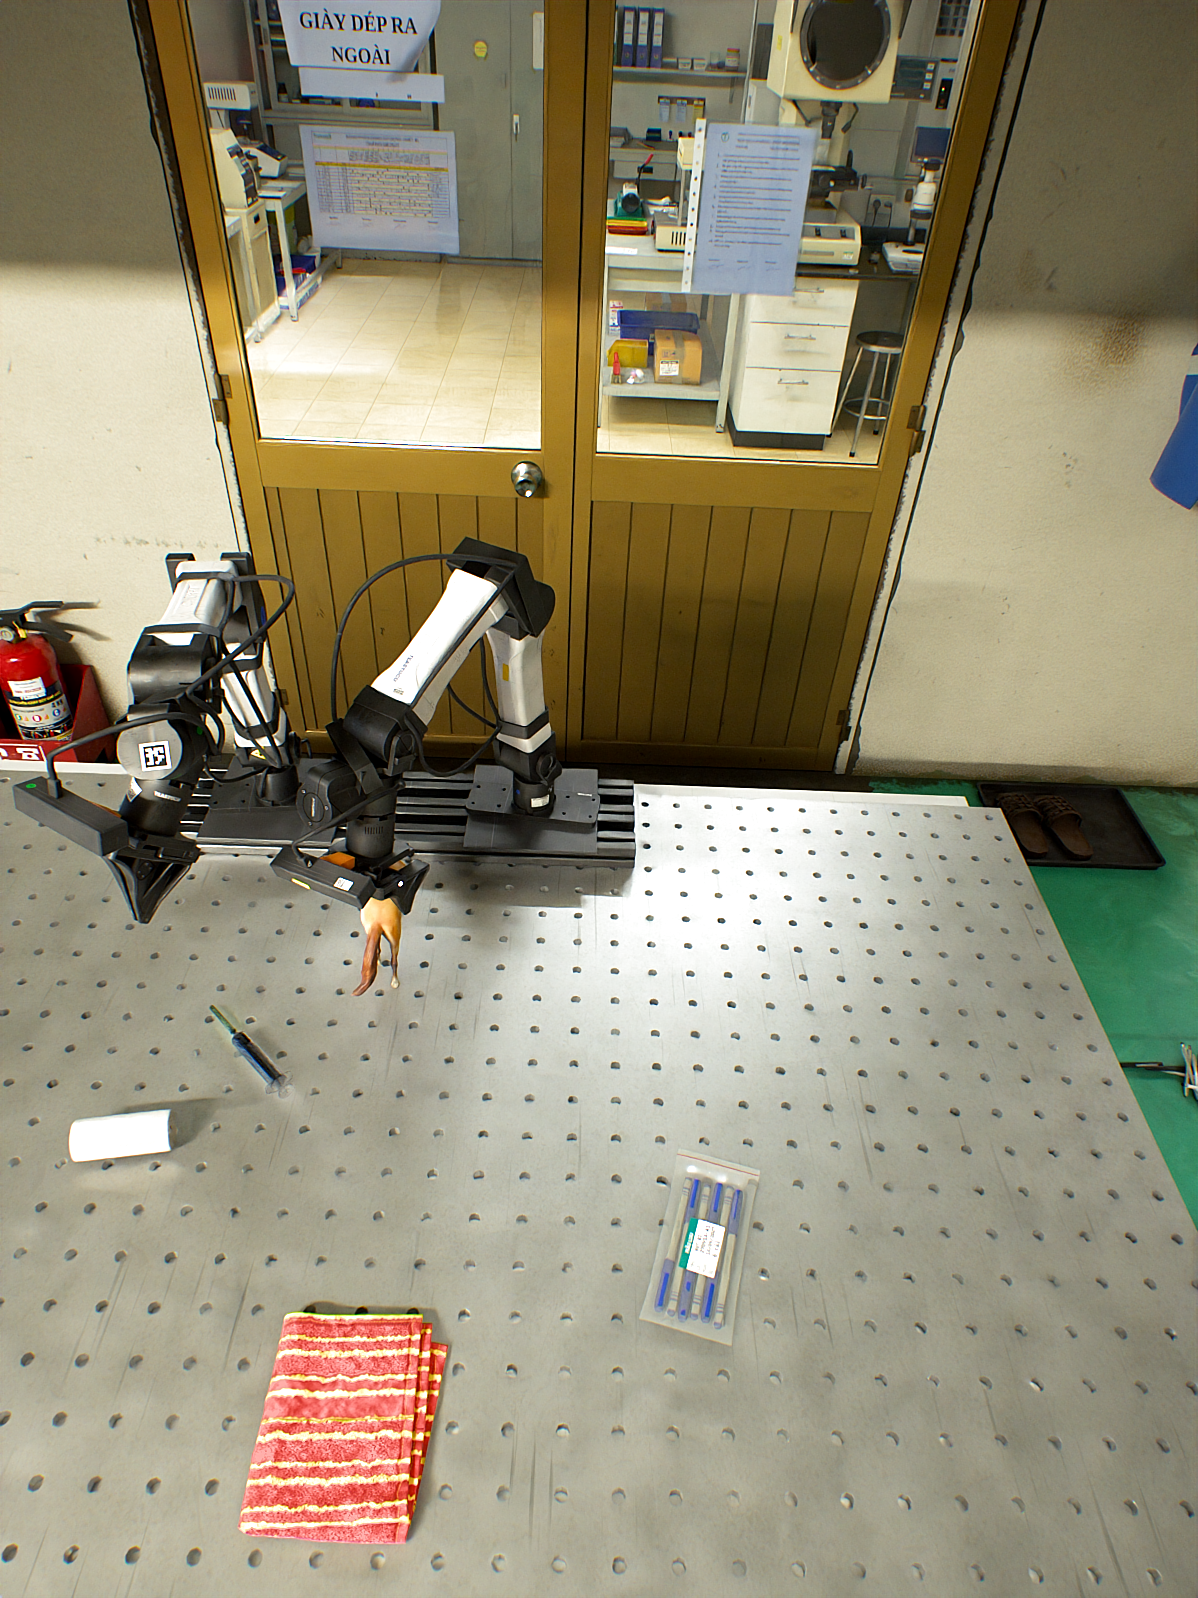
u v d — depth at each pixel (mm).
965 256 2061
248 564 1171
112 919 1396
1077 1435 951
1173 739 2838
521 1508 887
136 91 1883
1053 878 2623
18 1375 951
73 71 1864
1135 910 2545
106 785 1615
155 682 976
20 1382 947
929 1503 904
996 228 2025
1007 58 1853
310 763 1607
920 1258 1076
